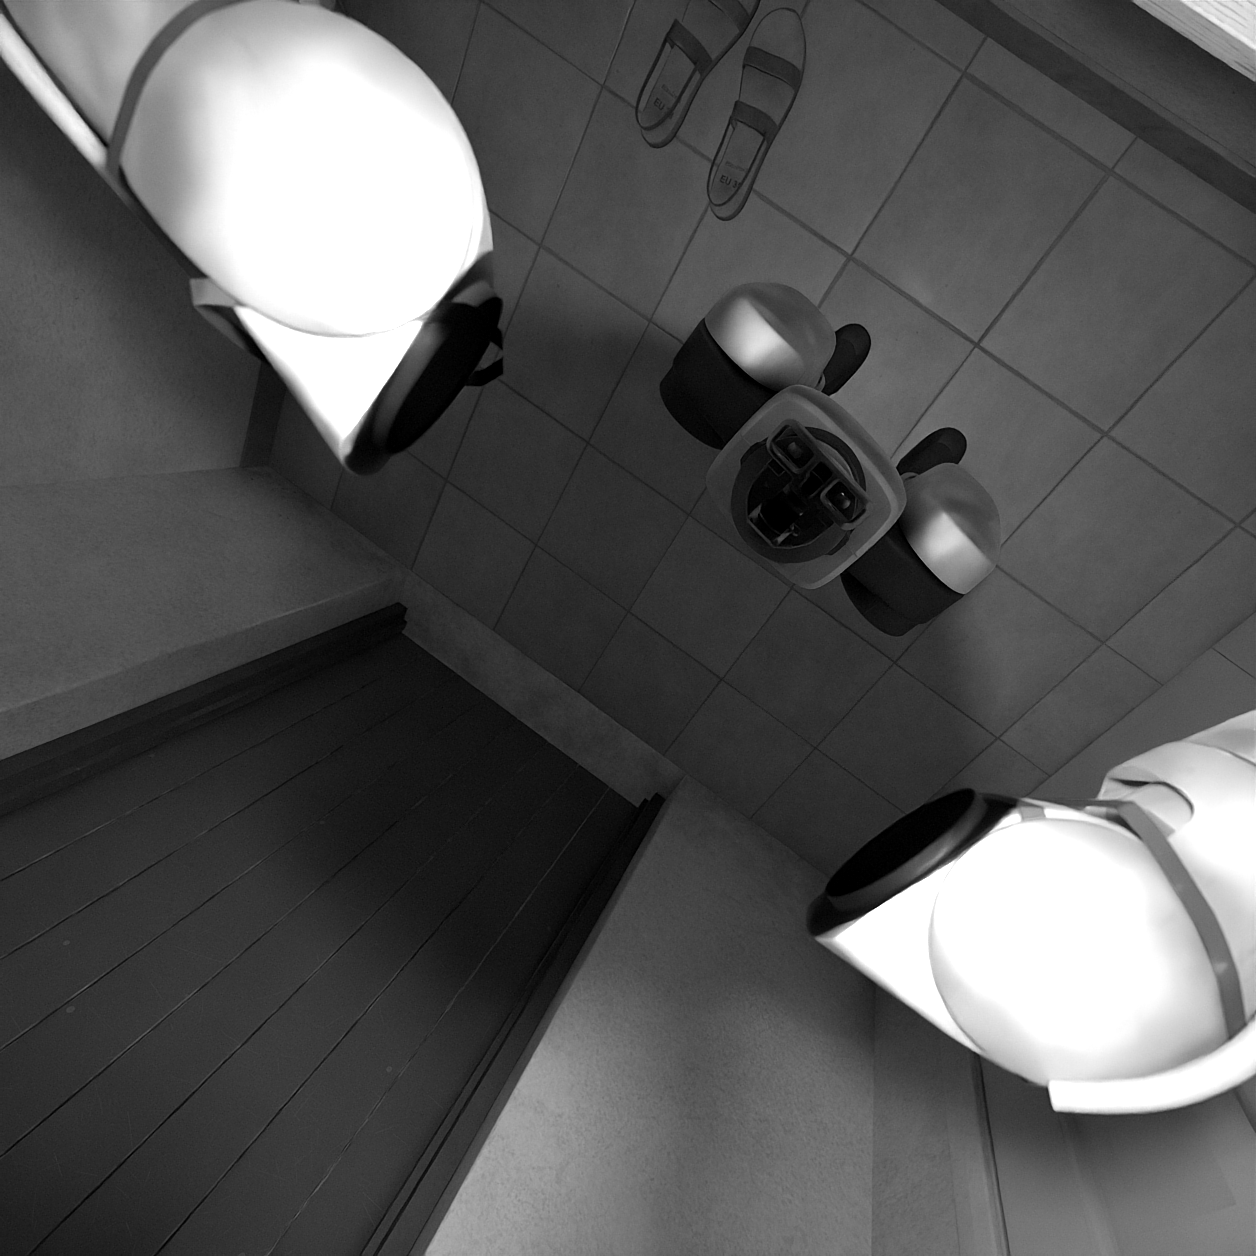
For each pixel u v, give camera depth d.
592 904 1.212
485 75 1.101
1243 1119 0.630
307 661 1.336
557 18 1.039
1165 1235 0.620
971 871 0.167
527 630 1.505
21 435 1.077
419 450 1.416
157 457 1.307
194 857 0.971
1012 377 1.028
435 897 1.128
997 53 0.895
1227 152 0.812
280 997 0.894
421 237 0.152
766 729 1.407
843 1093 1.069
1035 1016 0.157
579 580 1.413
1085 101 0.883
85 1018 0.777
